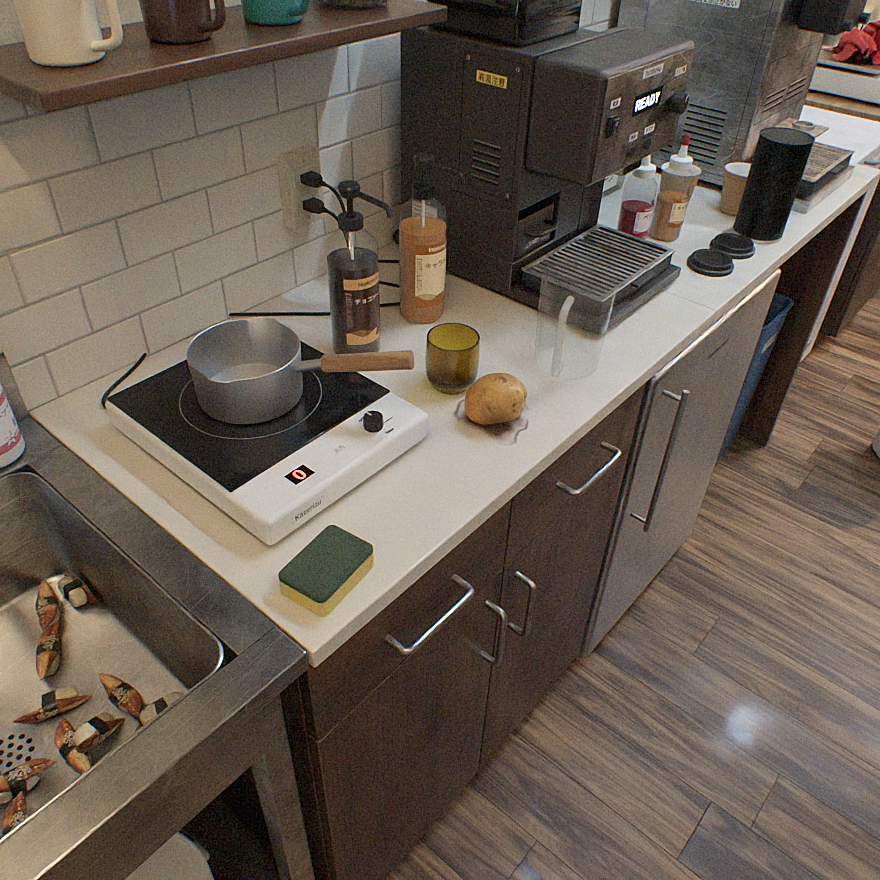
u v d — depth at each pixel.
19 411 1.057
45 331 1.047
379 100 1.328
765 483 2.345
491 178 1.249
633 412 1.292
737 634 1.912
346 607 0.835
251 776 1.234
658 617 1.946
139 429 0.985
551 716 1.727
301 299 1.342
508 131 1.185
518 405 1.047
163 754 0.702
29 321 1.023
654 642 1.888
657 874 1.477
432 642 1.062
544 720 1.720
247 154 1.170
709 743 1.687
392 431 0.990
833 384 2.761
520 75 1.125
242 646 0.793
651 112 1.189
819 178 1.675
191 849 1.112
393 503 0.960
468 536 0.997
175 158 1.082
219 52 0.854
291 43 0.913
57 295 1.037
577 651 1.739
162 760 0.697
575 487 1.234
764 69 1.581
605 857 1.498
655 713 1.740
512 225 1.267
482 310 1.329
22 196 0.946
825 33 1.568
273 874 1.274
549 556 1.287
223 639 0.799
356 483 0.961
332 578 0.824
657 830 1.540
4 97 0.883
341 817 1.089
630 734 1.699
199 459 0.932
